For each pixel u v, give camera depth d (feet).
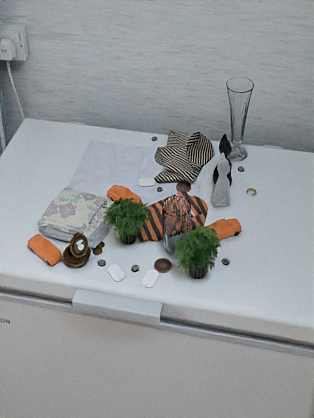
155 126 6.385
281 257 4.659
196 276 4.498
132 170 5.481
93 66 6.208
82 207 5.061
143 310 4.392
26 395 5.373
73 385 5.154
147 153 5.660
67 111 6.544
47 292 4.655
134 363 4.843
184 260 4.373
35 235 4.790
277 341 4.407
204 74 5.973
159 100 6.225
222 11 5.626
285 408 4.699
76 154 5.678
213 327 4.502
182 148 5.587
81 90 6.377
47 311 4.779
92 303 4.451
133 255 4.713
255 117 6.073
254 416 4.825
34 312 4.819
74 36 6.093
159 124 6.363
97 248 4.756
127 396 5.062
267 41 5.667
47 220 4.918
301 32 5.554
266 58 5.749
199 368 4.701
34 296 4.772
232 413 4.867
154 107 6.278
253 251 4.712
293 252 4.694
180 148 5.597
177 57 5.950
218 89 6.016
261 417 4.812
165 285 4.482
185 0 5.655
